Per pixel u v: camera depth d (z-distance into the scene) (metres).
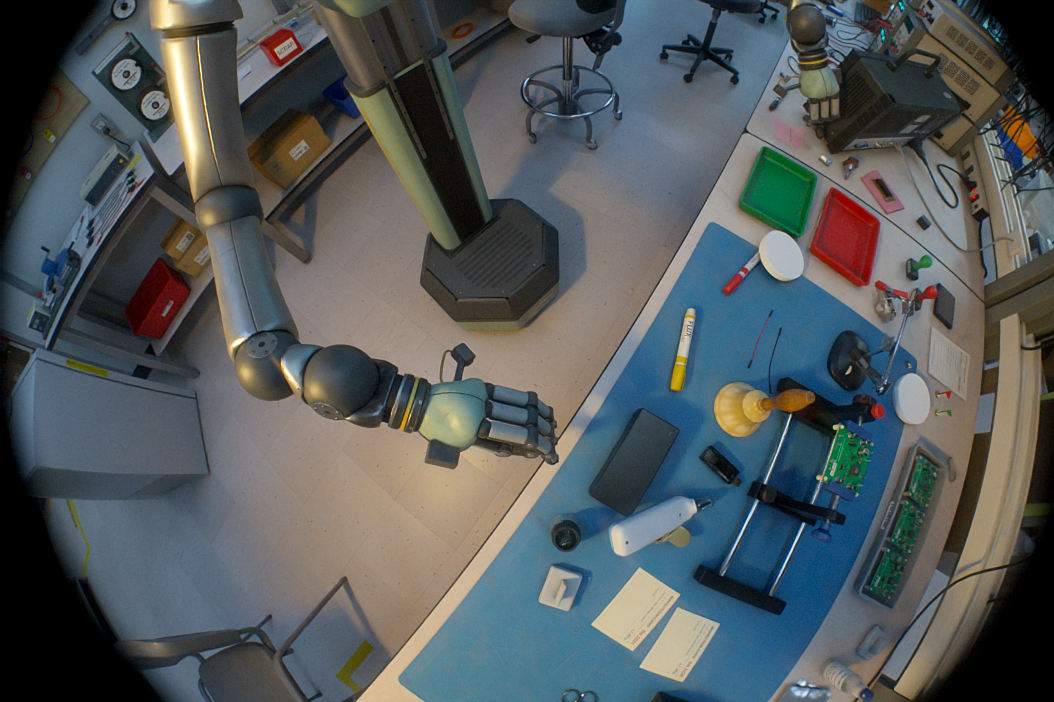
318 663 0.903
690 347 0.490
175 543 1.053
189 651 0.378
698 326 0.500
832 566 0.359
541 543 0.408
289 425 1.264
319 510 1.141
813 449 0.424
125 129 0.832
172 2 0.162
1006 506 0.262
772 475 0.418
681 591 0.373
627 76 1.915
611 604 0.373
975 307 0.478
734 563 0.380
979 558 0.248
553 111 1.808
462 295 1.149
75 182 0.714
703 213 0.573
